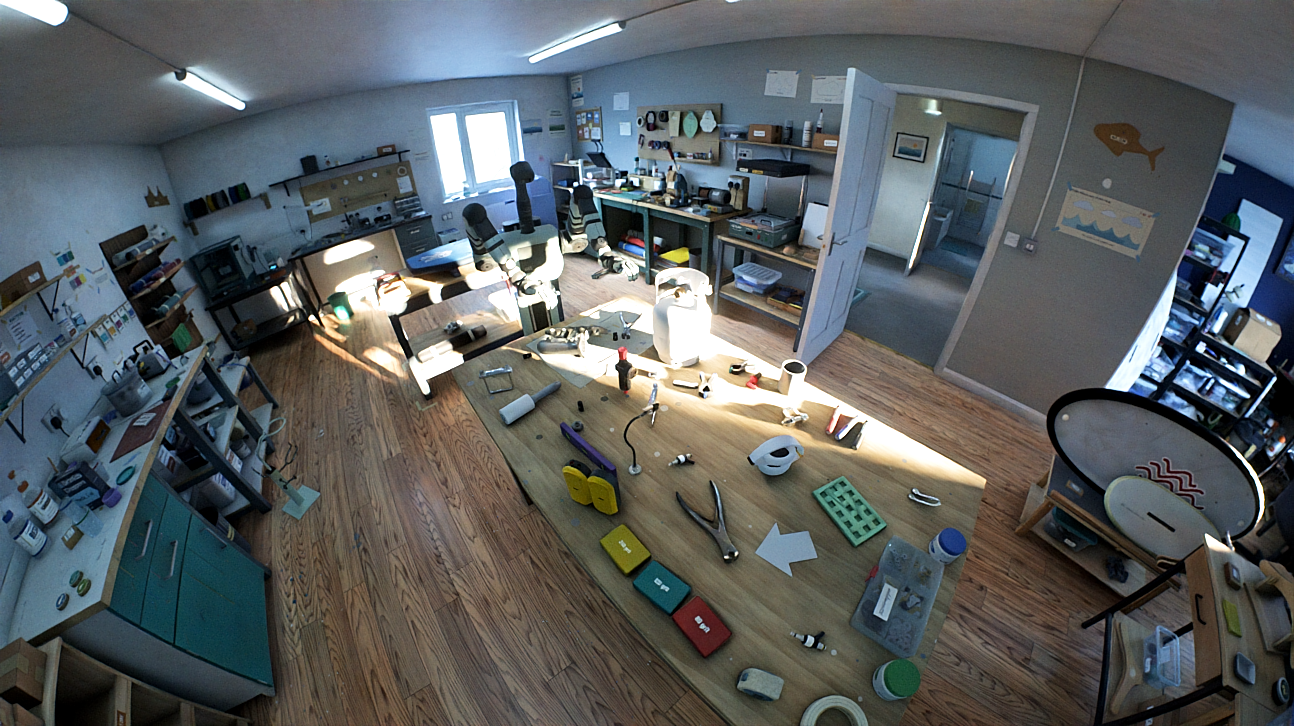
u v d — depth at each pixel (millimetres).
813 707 434
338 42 1405
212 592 745
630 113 3849
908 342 2918
